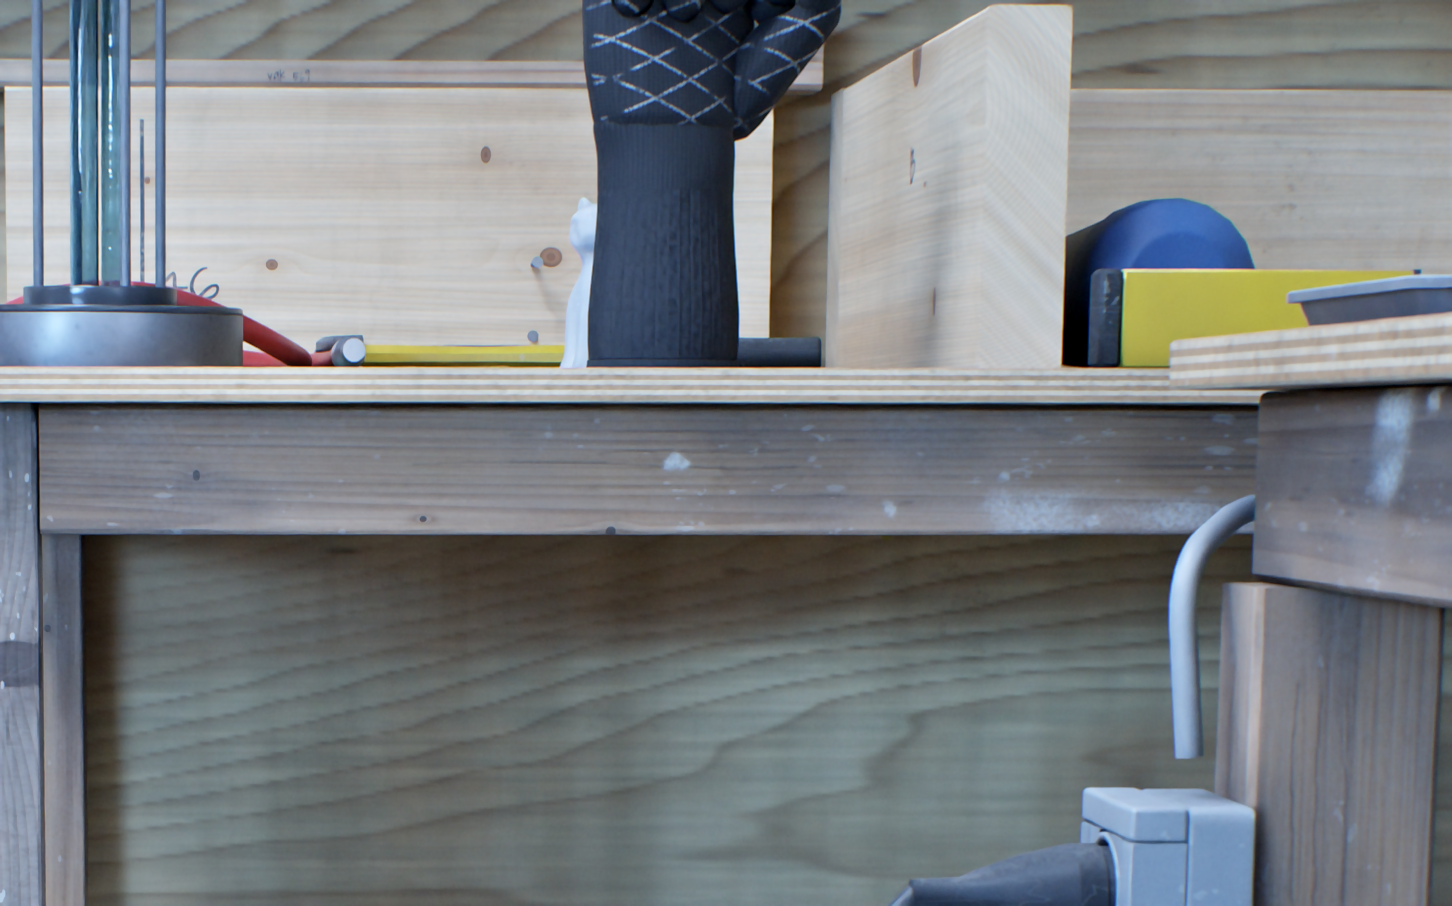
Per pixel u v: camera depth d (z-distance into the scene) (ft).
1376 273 5.780
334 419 5.828
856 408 5.847
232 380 5.714
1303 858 3.918
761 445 5.851
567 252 7.411
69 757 7.554
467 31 7.512
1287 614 3.877
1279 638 3.881
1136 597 7.727
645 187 5.987
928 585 7.712
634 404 6.178
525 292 7.422
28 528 5.842
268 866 7.769
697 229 6.006
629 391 5.732
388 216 7.391
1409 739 3.901
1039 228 5.976
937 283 6.358
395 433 5.833
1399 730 3.900
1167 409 5.860
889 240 6.829
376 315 7.421
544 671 7.719
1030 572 7.713
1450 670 7.767
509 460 5.845
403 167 7.377
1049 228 5.976
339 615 7.690
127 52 5.909
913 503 5.871
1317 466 3.779
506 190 7.389
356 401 5.727
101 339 5.845
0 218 7.546
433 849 7.772
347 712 7.722
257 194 7.378
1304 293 3.804
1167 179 7.393
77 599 7.505
